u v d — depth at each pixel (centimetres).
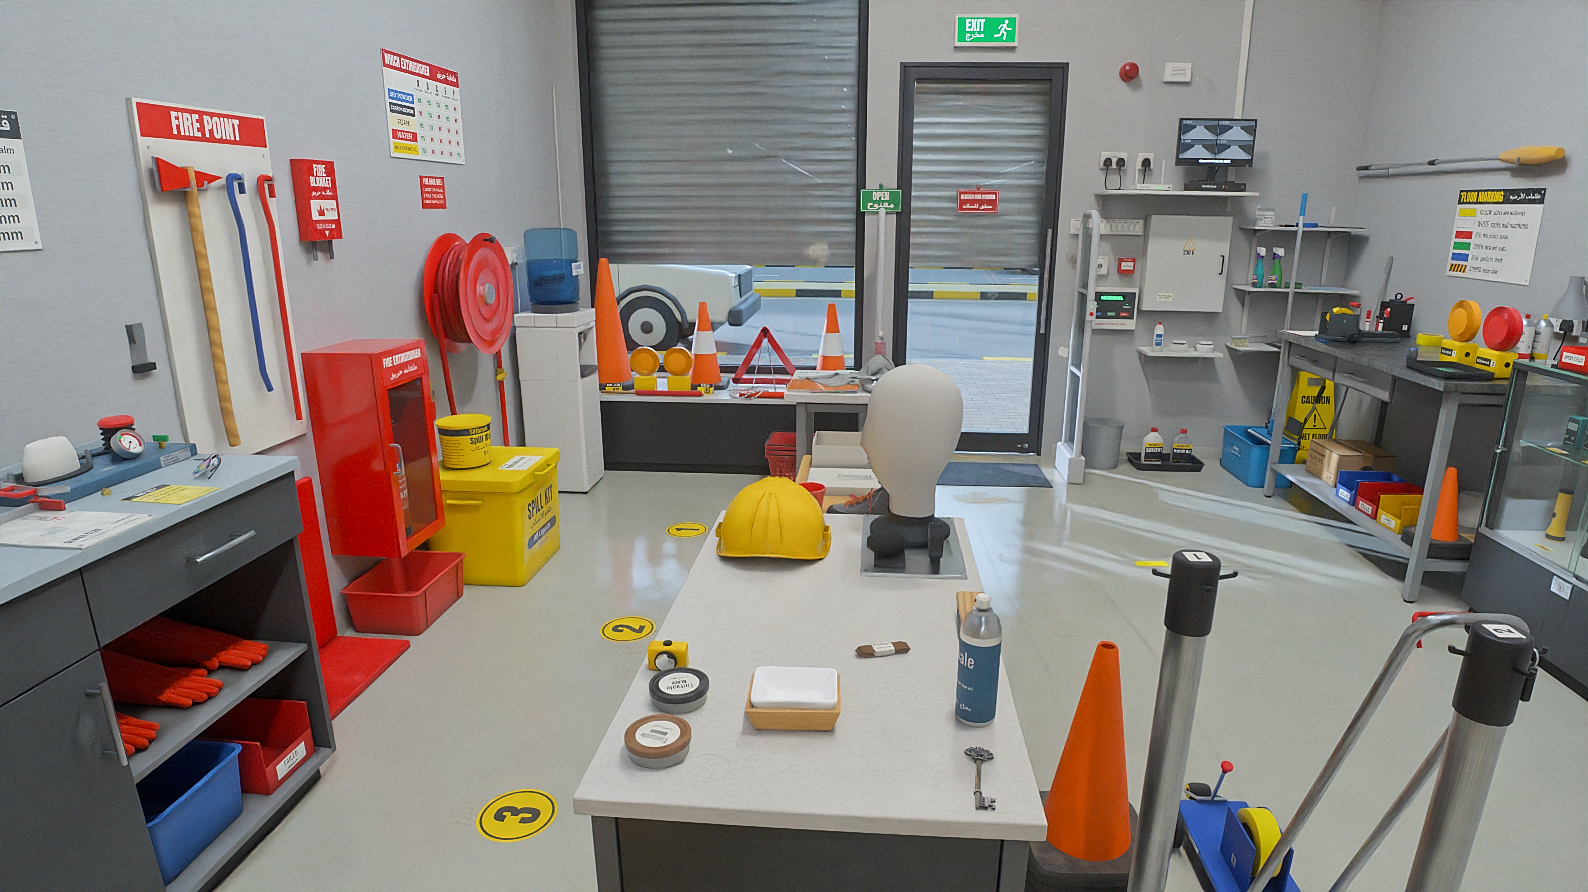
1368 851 148.8
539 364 433.1
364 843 198.0
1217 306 483.7
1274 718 250.1
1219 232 472.8
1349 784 219.6
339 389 275.9
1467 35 376.0
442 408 369.0
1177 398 510.3
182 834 173.2
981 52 468.1
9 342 175.3
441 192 361.2
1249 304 492.3
